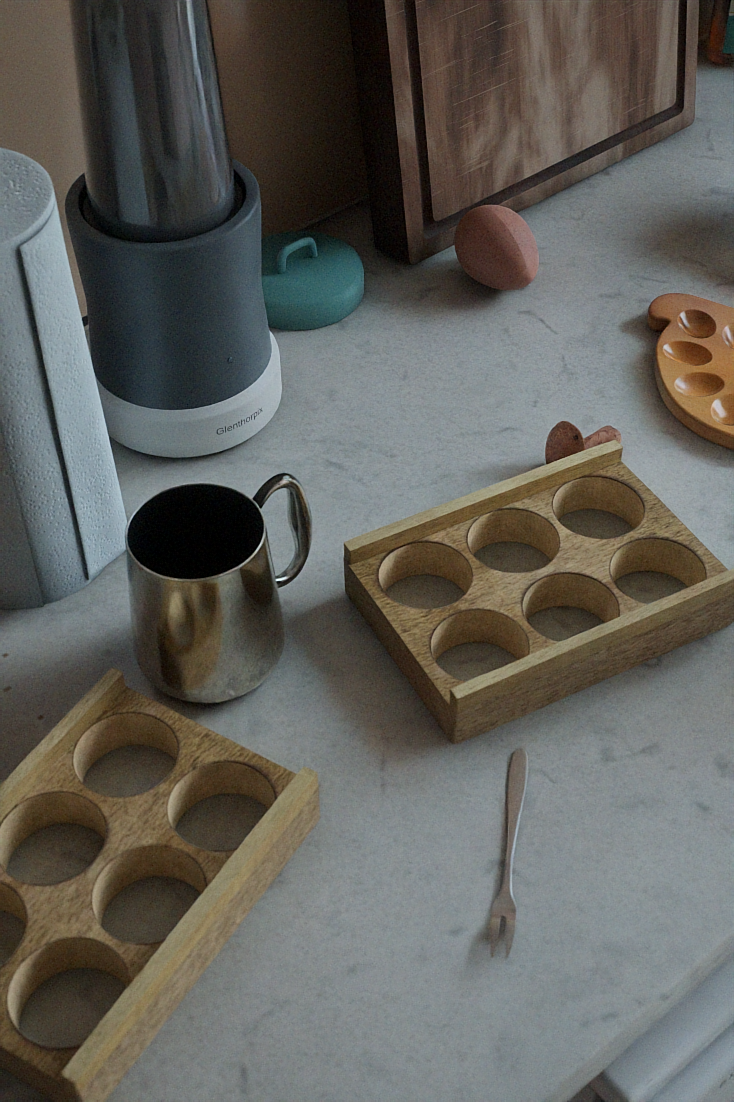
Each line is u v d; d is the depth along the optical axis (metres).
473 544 0.955
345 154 1.219
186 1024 0.737
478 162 1.175
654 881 0.791
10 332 0.795
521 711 0.865
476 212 1.143
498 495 0.941
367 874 0.796
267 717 0.871
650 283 1.171
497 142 1.179
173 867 0.788
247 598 0.826
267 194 1.186
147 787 0.837
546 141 1.214
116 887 0.785
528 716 0.869
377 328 1.134
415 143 1.123
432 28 1.084
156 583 0.809
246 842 0.760
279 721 0.869
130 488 1.011
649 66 1.255
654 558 0.942
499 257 1.126
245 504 0.855
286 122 1.157
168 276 0.923
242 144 1.140
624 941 0.766
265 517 0.990
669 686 0.884
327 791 0.834
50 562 0.914
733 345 1.101
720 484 1.007
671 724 0.864
